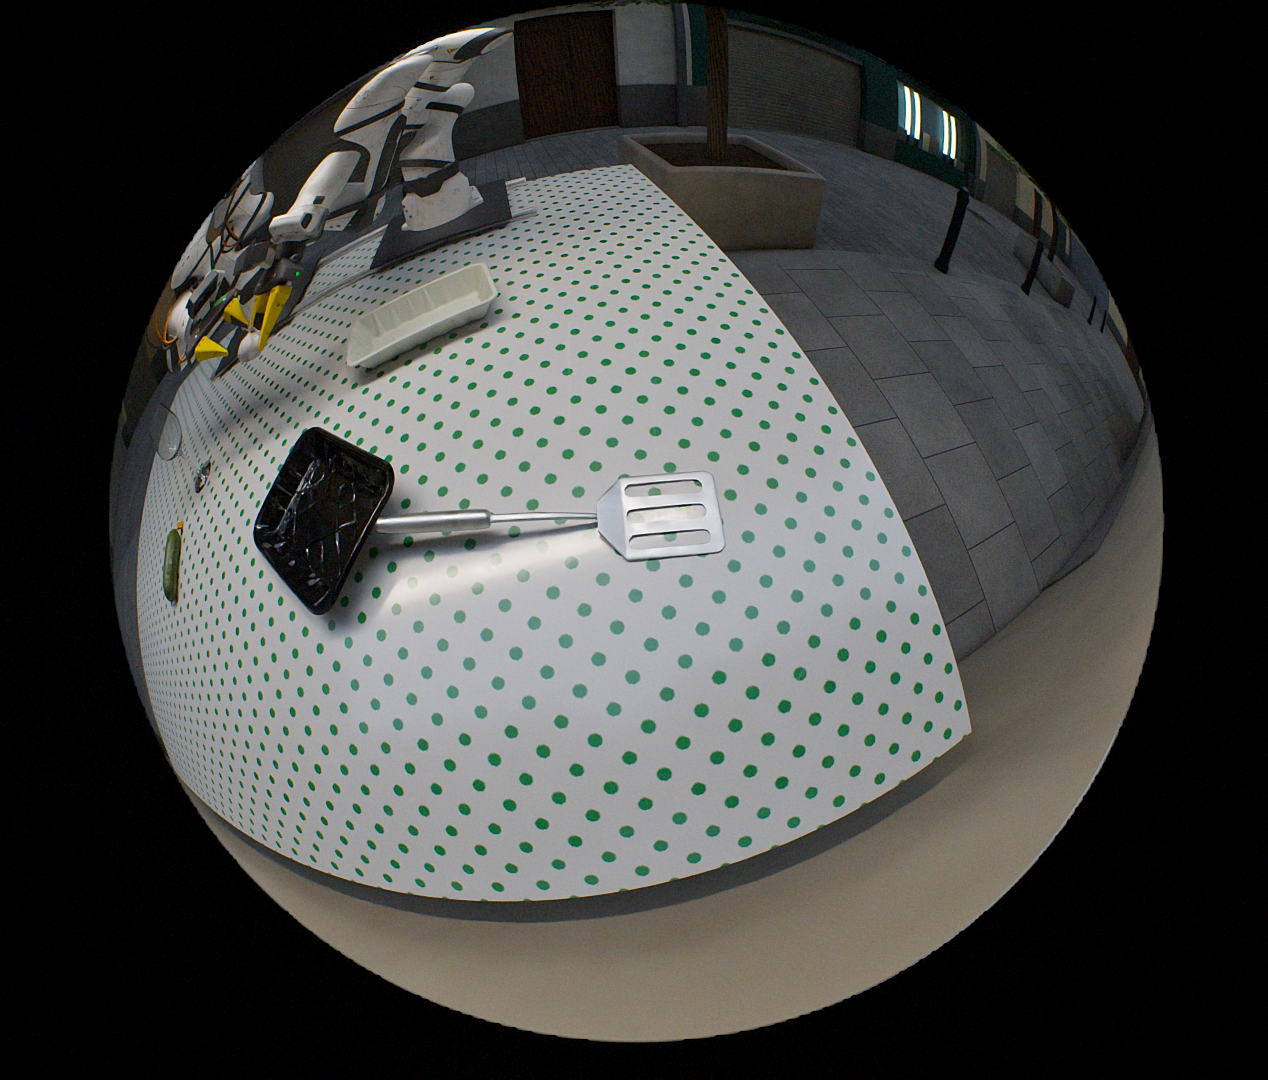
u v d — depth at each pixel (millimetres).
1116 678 155
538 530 432
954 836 223
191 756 257
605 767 341
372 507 427
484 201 723
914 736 332
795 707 356
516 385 509
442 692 367
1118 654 193
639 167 1811
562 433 477
